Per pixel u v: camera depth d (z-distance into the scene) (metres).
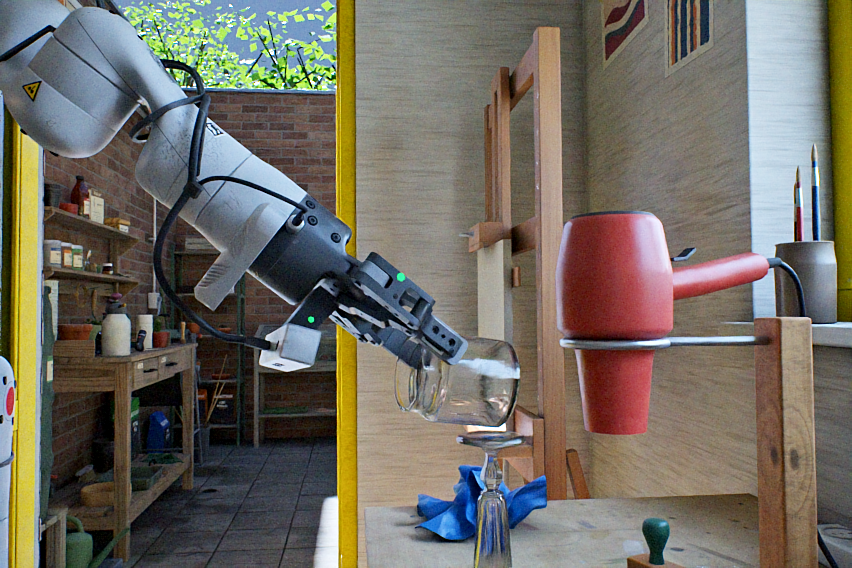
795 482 0.584
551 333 1.345
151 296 5.111
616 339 0.556
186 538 3.356
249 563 3.014
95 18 0.476
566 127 2.067
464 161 2.032
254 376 5.557
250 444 5.710
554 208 1.354
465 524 0.982
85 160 3.929
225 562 3.028
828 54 1.241
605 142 1.909
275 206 0.468
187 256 5.972
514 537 0.972
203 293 0.484
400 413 1.986
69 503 3.187
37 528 2.135
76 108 0.476
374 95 2.012
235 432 5.959
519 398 2.023
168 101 0.487
